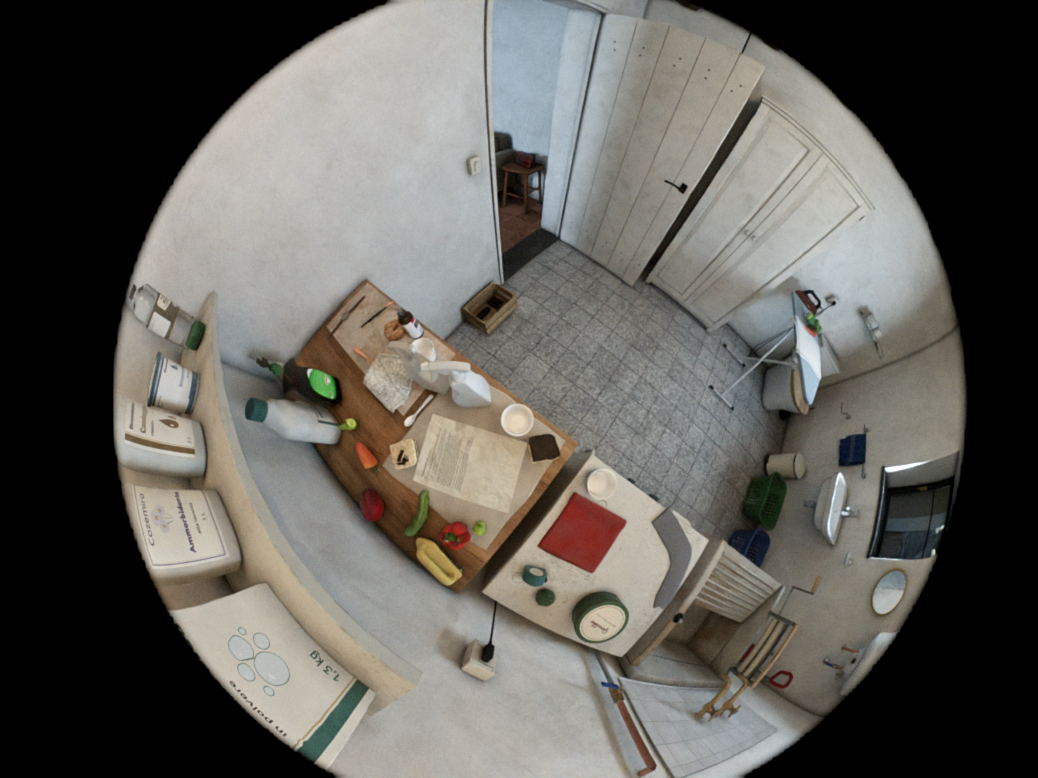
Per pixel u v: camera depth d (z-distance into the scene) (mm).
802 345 853
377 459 564
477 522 526
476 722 147
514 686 272
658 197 1029
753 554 1211
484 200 928
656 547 575
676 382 1663
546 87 830
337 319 658
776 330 1490
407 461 534
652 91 435
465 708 170
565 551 555
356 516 488
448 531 490
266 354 478
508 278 1766
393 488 550
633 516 596
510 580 526
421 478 566
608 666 456
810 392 771
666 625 495
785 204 562
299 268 441
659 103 485
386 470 560
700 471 1503
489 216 1053
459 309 1492
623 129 746
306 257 440
